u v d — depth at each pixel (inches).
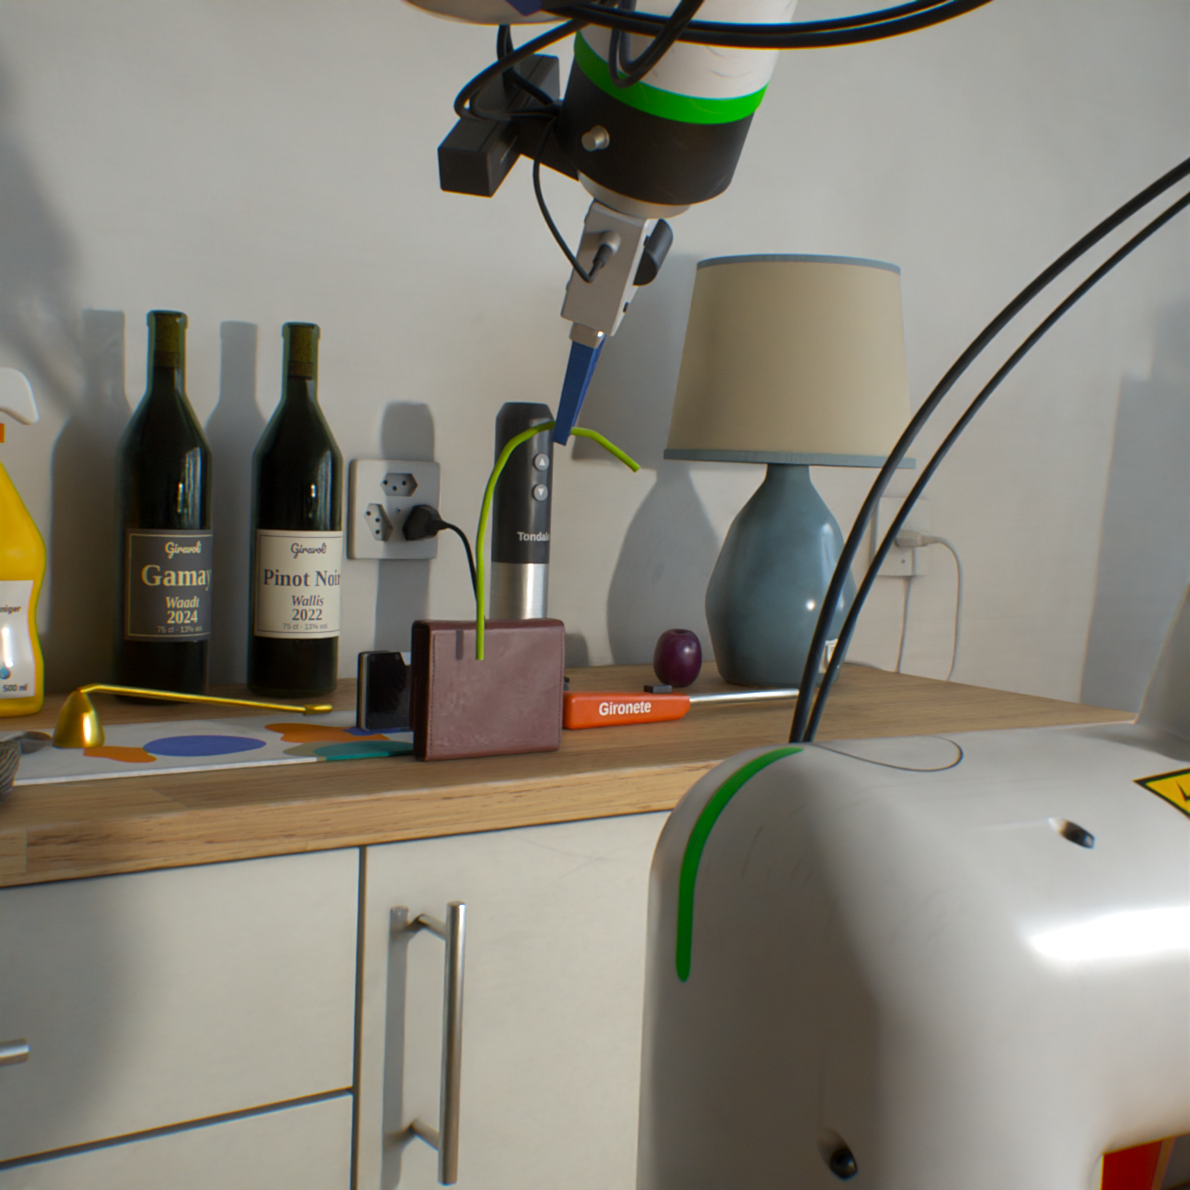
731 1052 17.33
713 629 58.49
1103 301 79.06
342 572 56.08
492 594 52.93
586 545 62.08
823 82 67.16
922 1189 16.74
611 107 32.16
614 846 41.59
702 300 56.88
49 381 49.66
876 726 50.00
